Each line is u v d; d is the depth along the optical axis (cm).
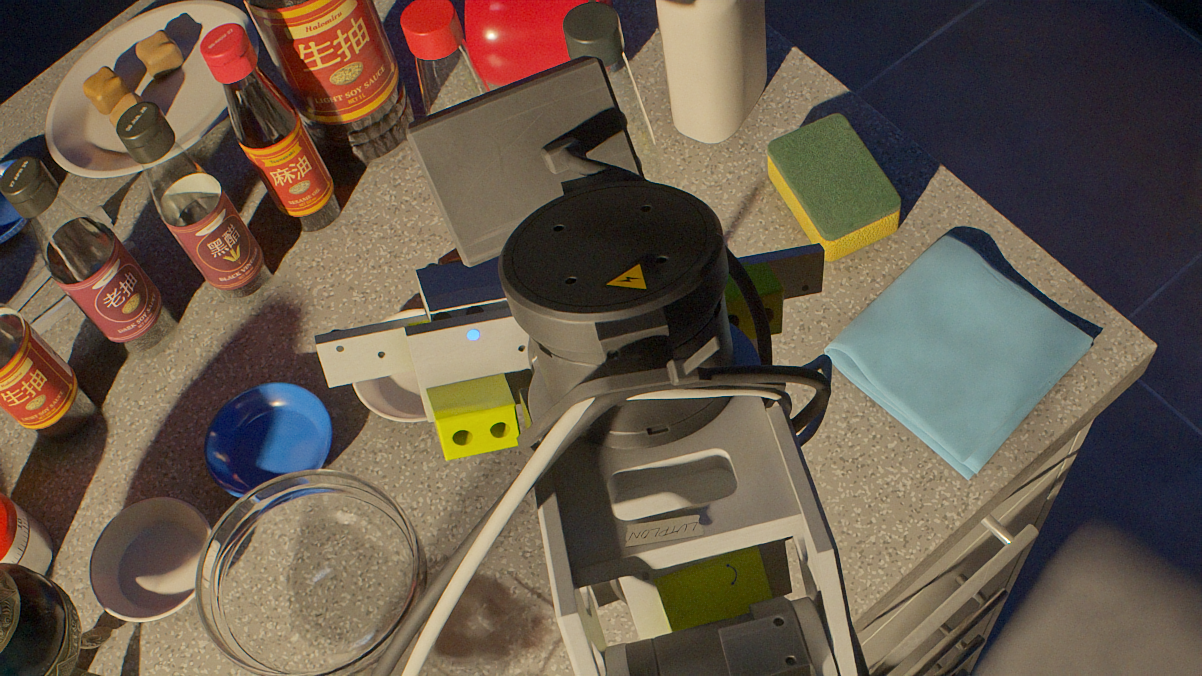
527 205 38.1
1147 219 191.5
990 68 200.7
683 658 33.5
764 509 32.5
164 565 78.7
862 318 83.0
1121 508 176.4
